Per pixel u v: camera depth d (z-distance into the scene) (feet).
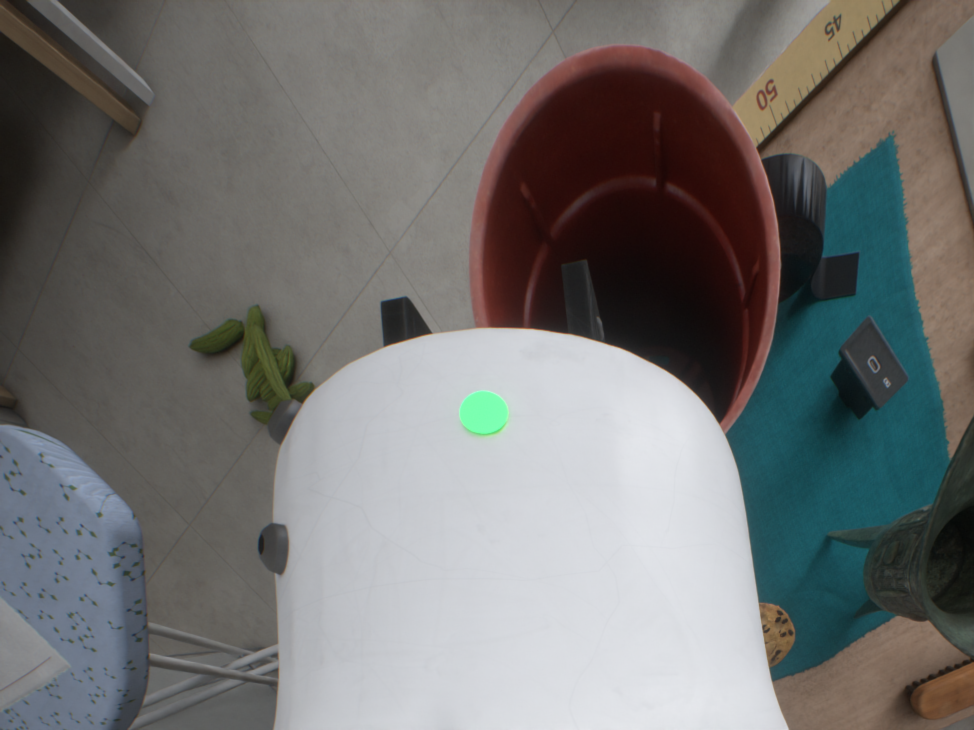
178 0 2.595
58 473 1.121
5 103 2.878
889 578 0.756
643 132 0.554
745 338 0.684
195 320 3.323
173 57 2.704
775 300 0.567
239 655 2.807
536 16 2.484
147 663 1.458
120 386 3.587
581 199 0.628
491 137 2.720
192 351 3.419
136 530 1.238
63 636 1.348
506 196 0.565
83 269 3.249
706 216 0.625
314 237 3.028
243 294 3.218
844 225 0.877
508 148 0.528
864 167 0.839
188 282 3.219
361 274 3.094
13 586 1.284
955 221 0.861
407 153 2.791
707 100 0.495
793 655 1.295
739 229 0.595
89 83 2.617
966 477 0.551
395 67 2.628
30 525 1.190
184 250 3.135
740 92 2.534
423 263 3.032
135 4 2.620
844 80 0.795
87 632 1.332
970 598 0.774
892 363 0.851
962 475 0.545
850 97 0.803
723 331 0.791
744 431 1.053
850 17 0.751
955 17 0.751
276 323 3.279
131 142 2.902
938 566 0.849
